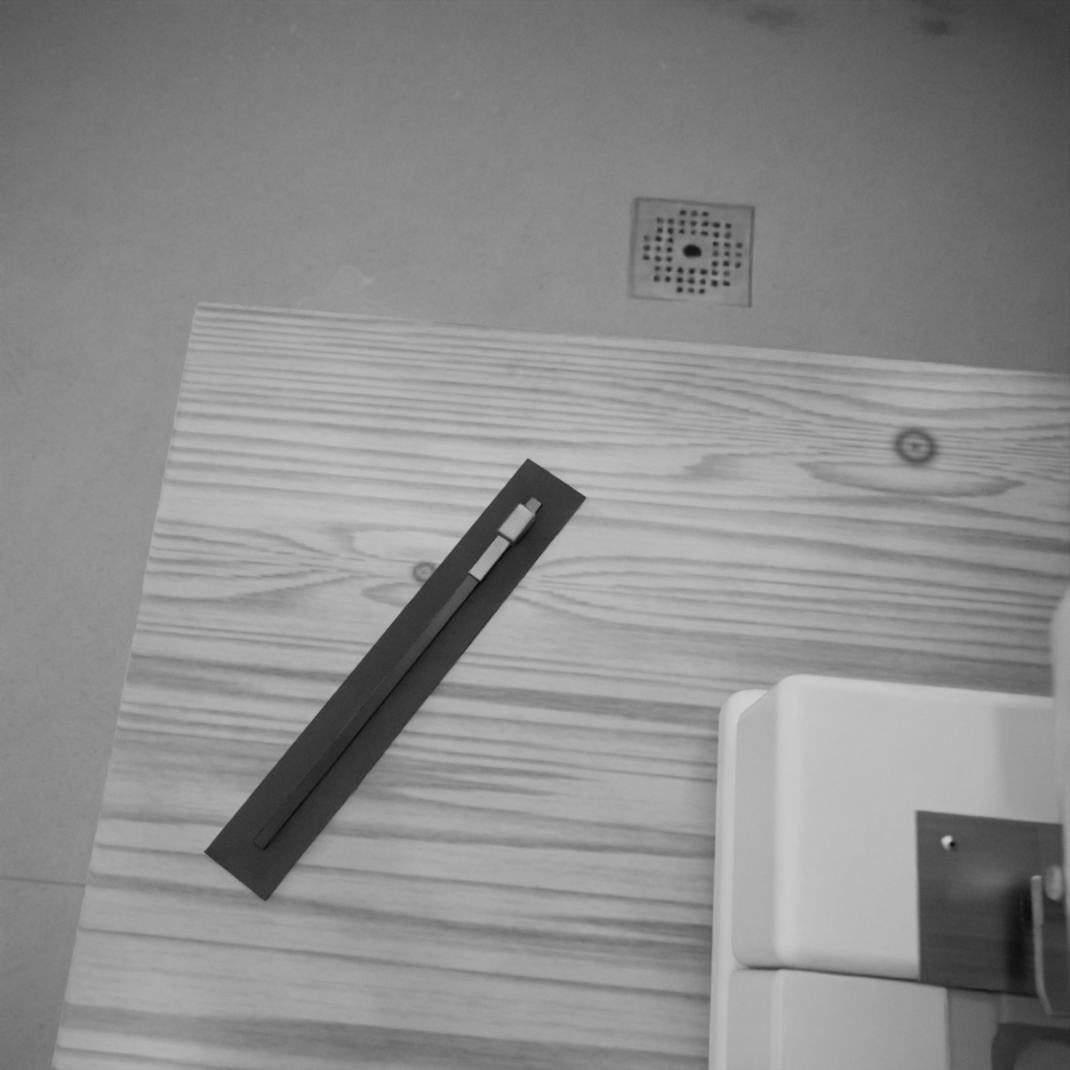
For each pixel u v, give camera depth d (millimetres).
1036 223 1250
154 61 1321
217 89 1309
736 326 1214
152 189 1268
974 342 1207
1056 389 356
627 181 1269
